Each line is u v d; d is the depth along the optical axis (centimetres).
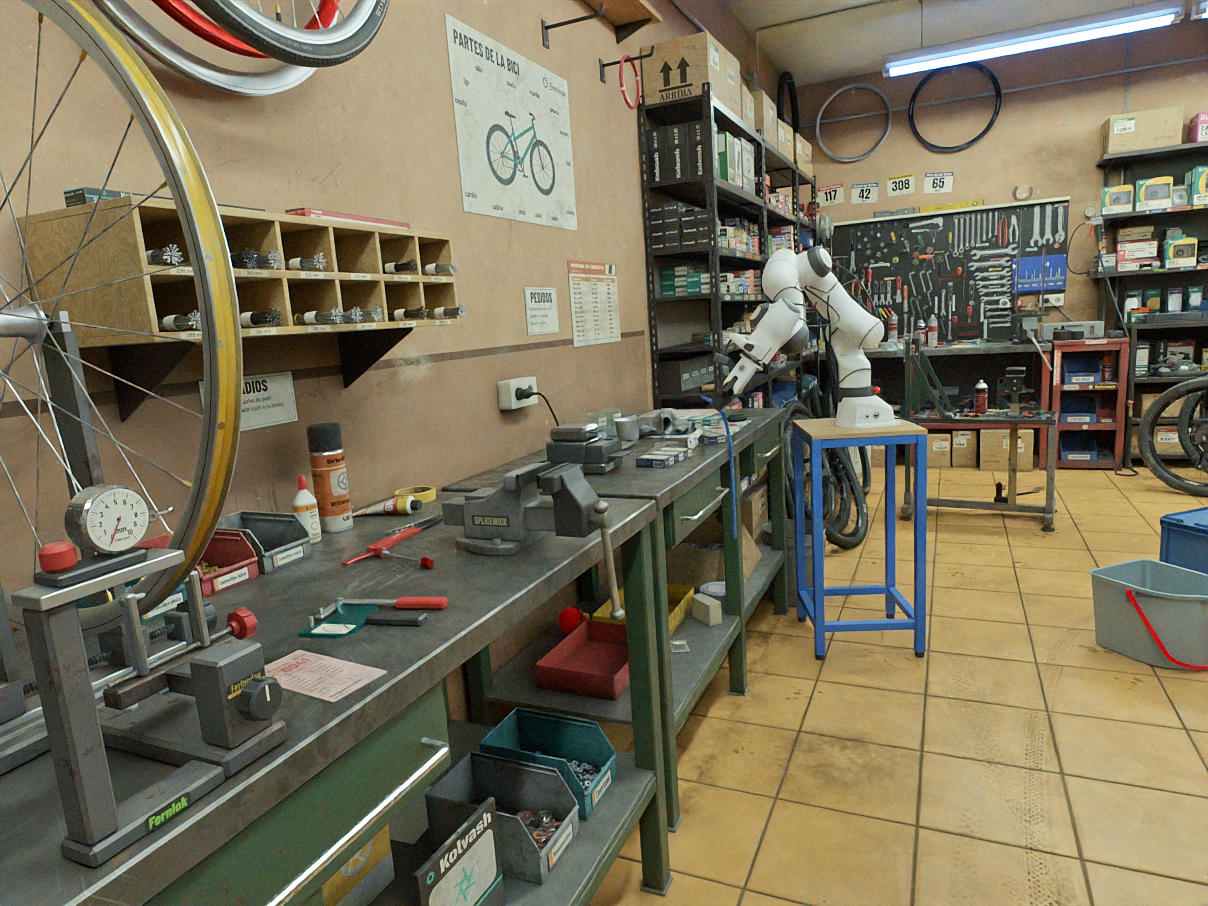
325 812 75.6
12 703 73.5
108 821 57.2
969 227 582.6
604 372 290.9
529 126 236.9
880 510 463.1
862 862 173.7
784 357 485.1
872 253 614.1
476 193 210.9
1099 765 203.0
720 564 275.7
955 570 353.6
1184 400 478.1
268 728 70.7
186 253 111.0
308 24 143.1
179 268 103.3
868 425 266.9
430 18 192.1
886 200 604.4
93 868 56.4
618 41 297.1
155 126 58.7
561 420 259.1
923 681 253.6
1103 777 197.9
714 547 304.7
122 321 102.2
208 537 68.3
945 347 558.4
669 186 329.5
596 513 123.2
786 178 512.7
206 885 63.5
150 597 69.7
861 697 246.0
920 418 430.0
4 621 72.9
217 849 64.5
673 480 186.0
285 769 69.9
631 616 158.2
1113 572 273.4
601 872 137.9
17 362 108.0
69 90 114.0
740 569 245.5
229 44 128.6
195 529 65.6
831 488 457.5
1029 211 566.0
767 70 538.7
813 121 615.6
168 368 114.6
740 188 349.5
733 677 252.3
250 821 66.5
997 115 558.8
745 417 272.6
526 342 237.2
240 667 67.7
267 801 68.1
